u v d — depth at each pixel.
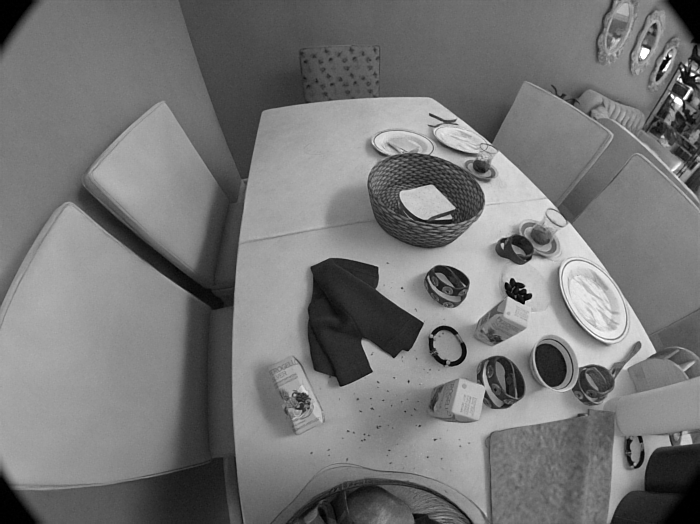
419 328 0.348
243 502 0.215
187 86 0.905
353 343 0.346
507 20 1.136
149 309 0.438
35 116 0.225
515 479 0.217
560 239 0.473
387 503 0.165
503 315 0.267
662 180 0.353
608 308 0.354
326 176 0.602
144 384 0.358
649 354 0.287
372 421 0.284
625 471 0.181
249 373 0.321
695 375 0.172
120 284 0.374
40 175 0.260
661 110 1.747
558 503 0.182
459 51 1.349
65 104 0.294
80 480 0.159
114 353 0.315
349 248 0.459
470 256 0.445
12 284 0.169
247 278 0.420
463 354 0.326
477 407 0.206
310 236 0.478
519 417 0.270
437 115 0.849
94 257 0.323
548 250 0.443
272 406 0.295
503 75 1.519
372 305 0.374
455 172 0.498
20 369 0.145
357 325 0.345
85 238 0.309
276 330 0.362
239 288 0.408
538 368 0.291
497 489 0.213
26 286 0.184
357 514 0.157
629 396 0.217
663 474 0.132
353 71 1.146
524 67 1.454
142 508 0.301
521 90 0.755
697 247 0.280
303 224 0.499
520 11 1.067
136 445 0.281
